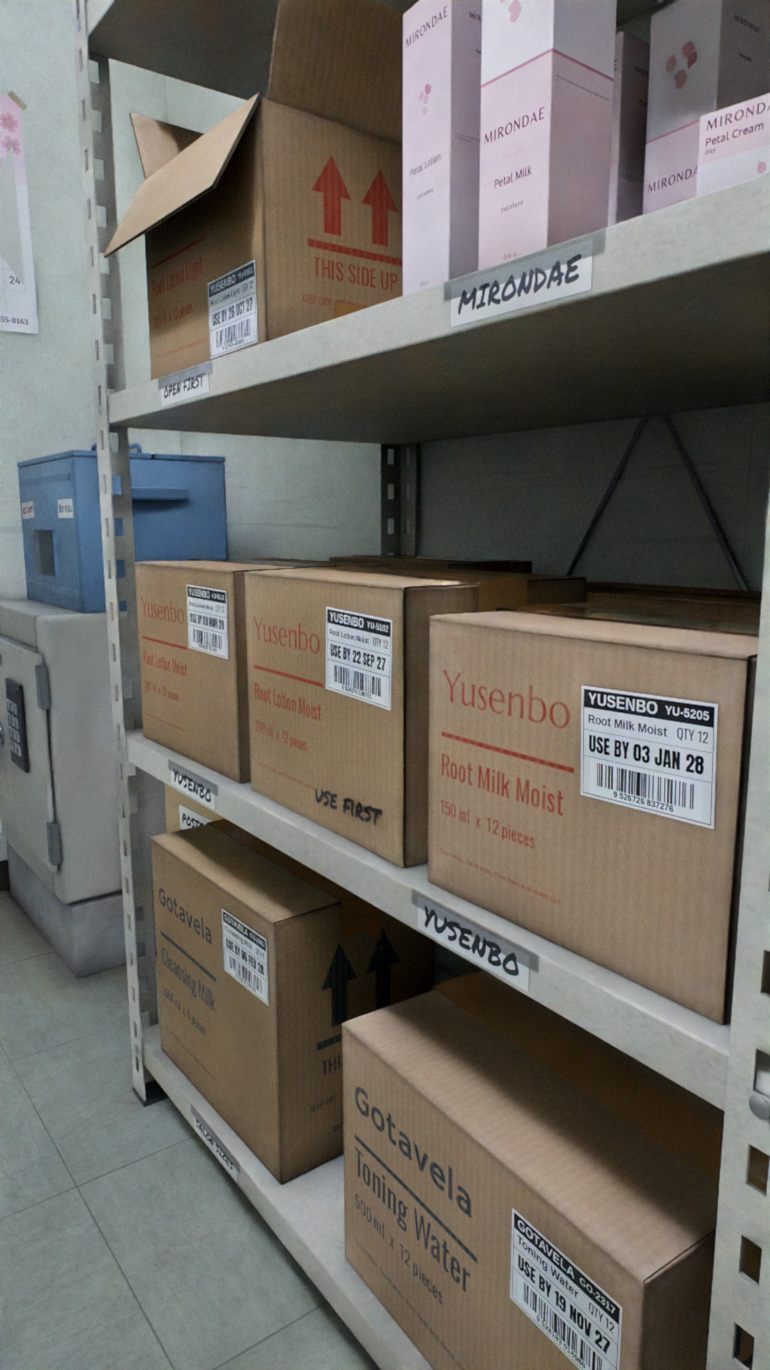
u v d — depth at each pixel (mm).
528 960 544
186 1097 1053
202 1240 955
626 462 1006
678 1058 461
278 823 791
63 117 1730
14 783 1621
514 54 526
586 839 517
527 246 535
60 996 1449
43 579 1634
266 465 1666
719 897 451
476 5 581
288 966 875
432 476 1282
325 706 733
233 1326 853
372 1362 816
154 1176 1049
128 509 1087
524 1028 765
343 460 1460
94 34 951
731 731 436
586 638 501
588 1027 510
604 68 534
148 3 894
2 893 1853
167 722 1015
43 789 1460
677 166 612
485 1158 625
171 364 932
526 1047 737
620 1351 533
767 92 612
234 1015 955
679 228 410
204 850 1047
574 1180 590
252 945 898
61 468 1471
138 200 915
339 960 913
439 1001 813
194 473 1536
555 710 525
